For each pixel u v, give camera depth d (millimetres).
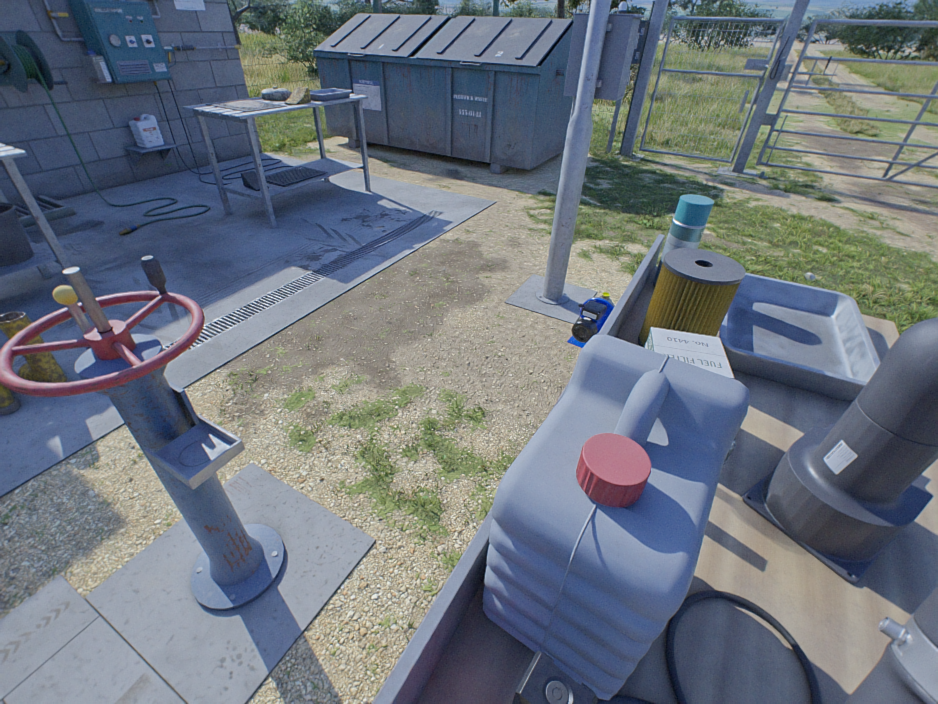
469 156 4918
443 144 5003
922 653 220
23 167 3578
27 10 3320
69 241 3156
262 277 2796
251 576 1279
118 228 3366
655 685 400
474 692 393
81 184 3939
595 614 309
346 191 4219
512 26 4575
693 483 313
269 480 1579
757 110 4748
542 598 340
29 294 2560
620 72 1981
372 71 4983
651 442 342
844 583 479
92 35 3532
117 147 4075
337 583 1298
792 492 506
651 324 782
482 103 4541
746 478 587
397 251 3159
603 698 374
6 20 3247
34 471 1584
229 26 4561
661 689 398
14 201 3596
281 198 4011
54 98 3603
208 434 957
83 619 1205
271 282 2747
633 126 5413
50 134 3652
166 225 3437
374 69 4958
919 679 216
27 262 2381
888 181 4549
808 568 491
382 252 3139
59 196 3829
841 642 432
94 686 1087
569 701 241
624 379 364
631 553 275
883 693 232
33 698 1065
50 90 3378
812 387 722
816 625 444
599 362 372
